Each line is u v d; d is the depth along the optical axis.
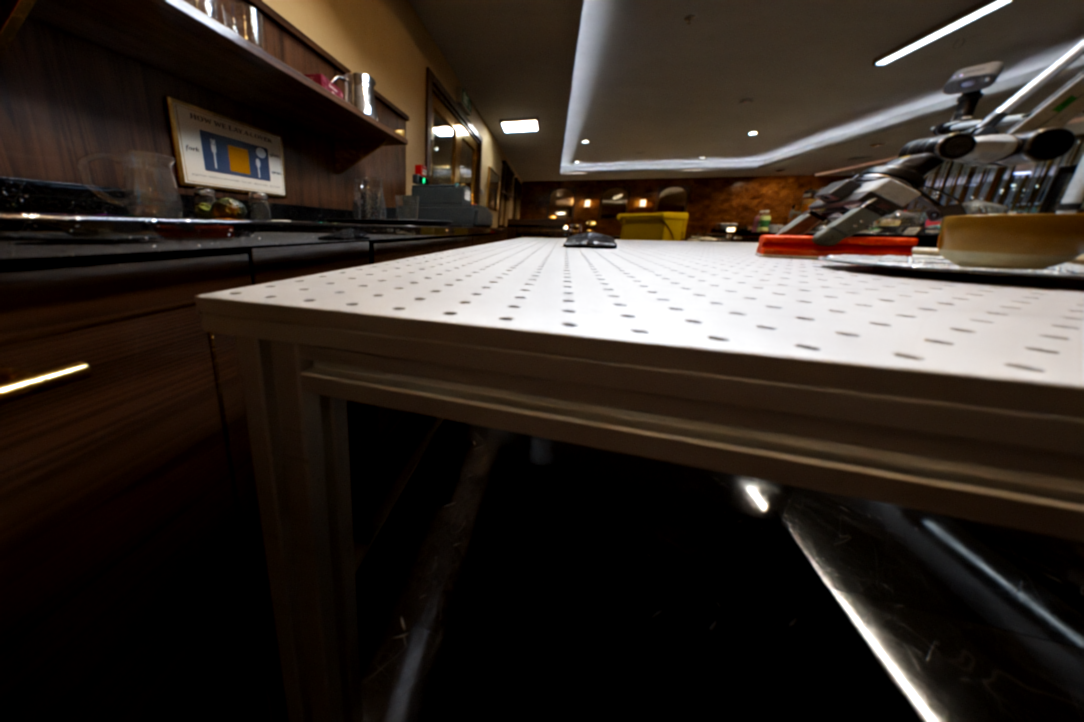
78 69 0.582
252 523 0.339
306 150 1.123
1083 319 0.164
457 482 0.937
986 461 0.108
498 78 2.695
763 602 0.644
